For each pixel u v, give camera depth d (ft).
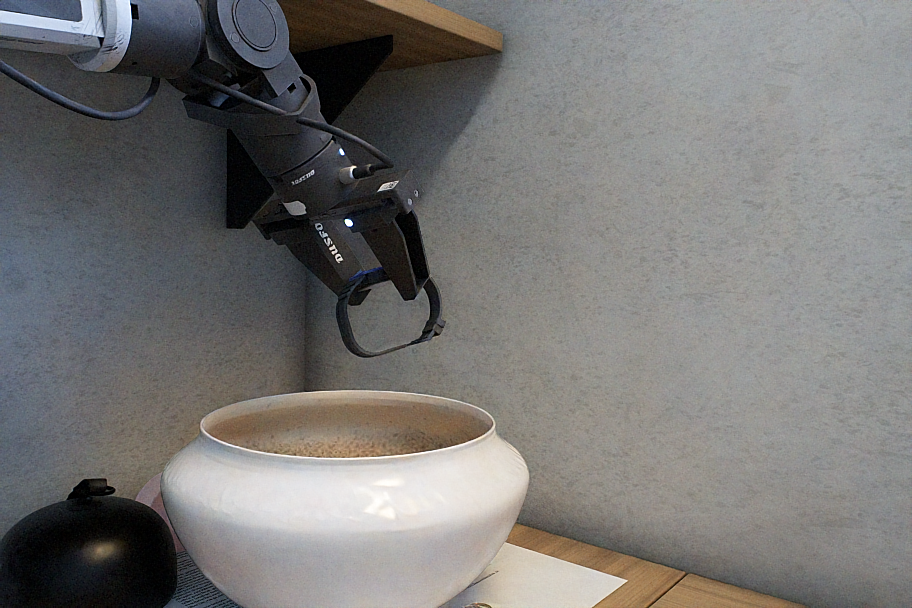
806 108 1.984
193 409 2.802
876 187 1.893
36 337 2.350
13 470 2.322
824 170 1.964
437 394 2.777
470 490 1.678
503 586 2.060
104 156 2.482
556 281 2.457
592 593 2.032
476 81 2.618
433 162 2.747
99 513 1.859
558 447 2.476
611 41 2.309
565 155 2.419
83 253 2.448
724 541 2.158
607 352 2.357
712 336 2.157
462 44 2.417
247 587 1.625
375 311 2.949
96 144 2.459
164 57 1.453
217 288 2.851
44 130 2.330
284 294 3.102
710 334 2.160
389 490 1.597
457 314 2.707
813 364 1.998
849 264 1.937
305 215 1.782
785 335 2.037
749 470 2.108
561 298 2.448
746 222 2.088
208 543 1.611
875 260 1.901
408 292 1.904
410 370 2.852
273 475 1.611
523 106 2.507
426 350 2.800
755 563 2.108
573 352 2.429
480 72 2.606
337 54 2.465
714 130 2.131
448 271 2.724
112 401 2.556
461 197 2.676
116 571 1.766
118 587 1.763
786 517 2.054
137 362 2.617
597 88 2.343
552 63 2.435
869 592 1.938
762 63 2.046
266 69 1.603
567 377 2.446
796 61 1.995
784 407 2.046
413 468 1.646
